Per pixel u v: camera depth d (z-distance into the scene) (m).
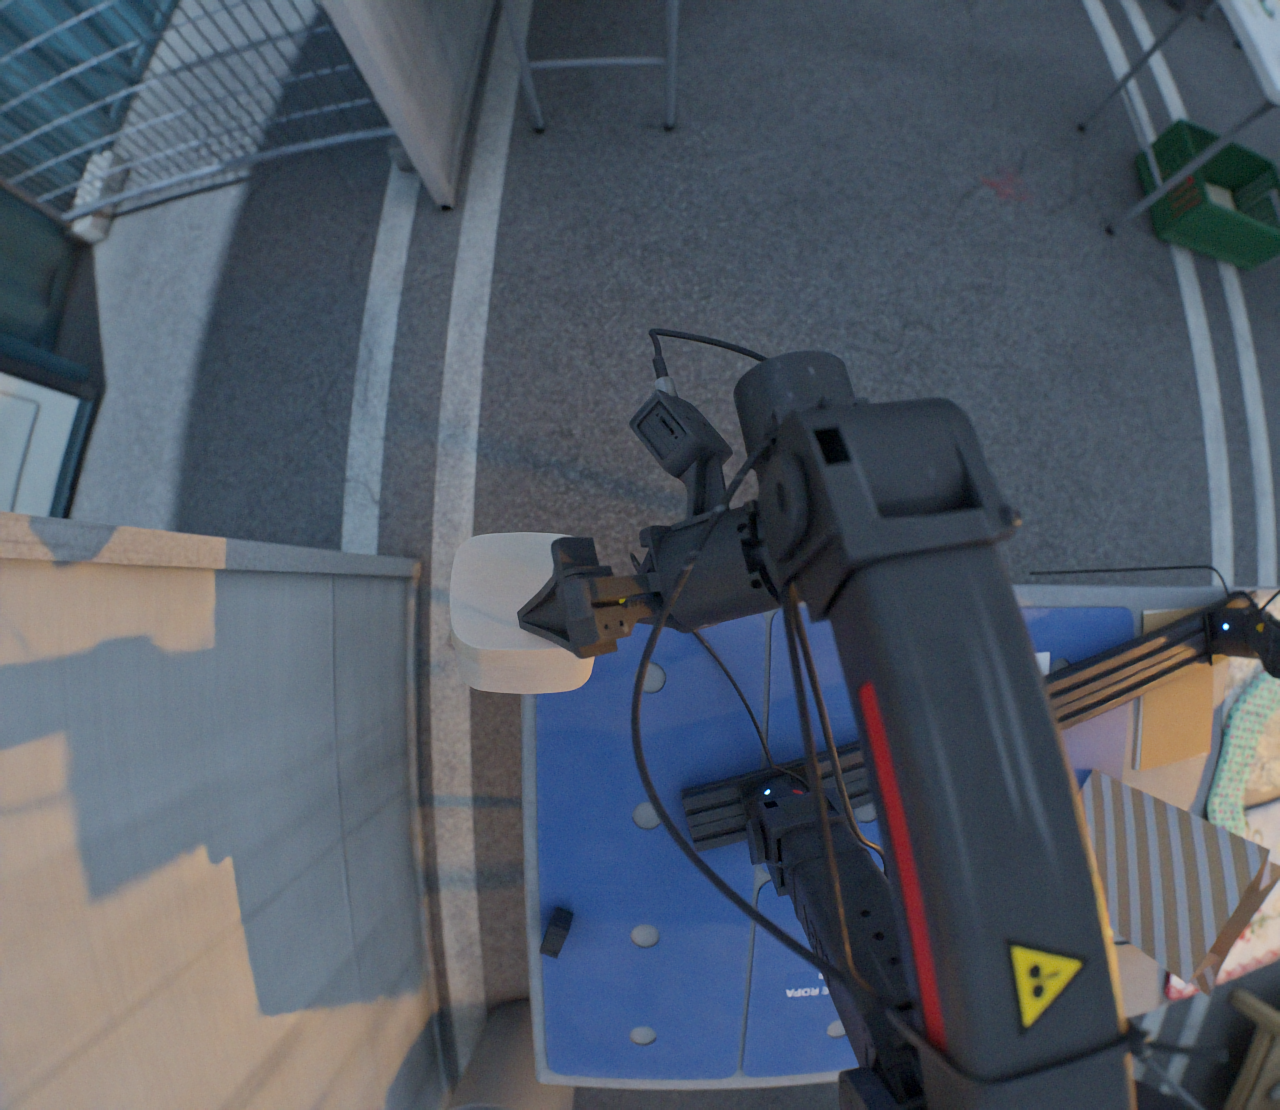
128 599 0.494
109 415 1.335
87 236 1.312
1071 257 1.333
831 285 1.331
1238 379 1.318
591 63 1.109
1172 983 0.537
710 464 0.306
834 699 0.559
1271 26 0.603
